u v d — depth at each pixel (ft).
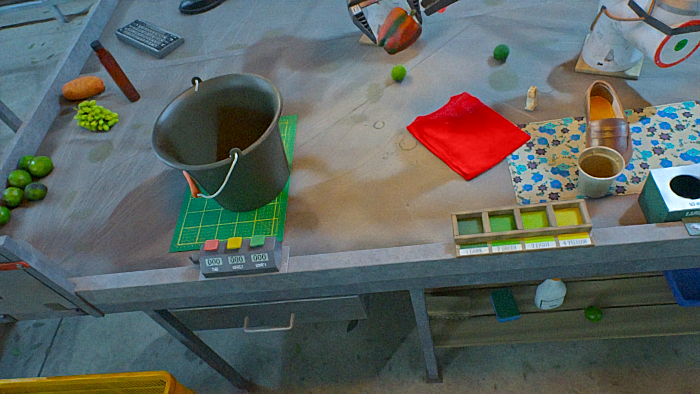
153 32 6.166
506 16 5.150
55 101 5.670
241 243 3.514
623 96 4.181
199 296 3.812
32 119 5.315
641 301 4.776
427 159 4.182
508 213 3.377
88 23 6.389
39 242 4.480
